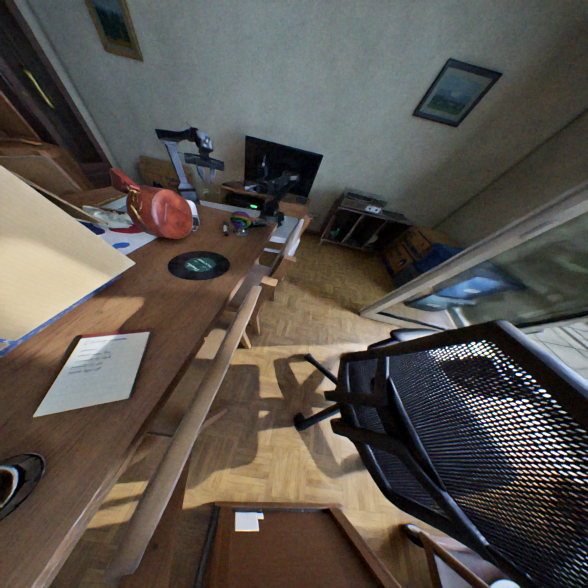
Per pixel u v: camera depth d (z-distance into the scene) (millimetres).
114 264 309
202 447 677
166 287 419
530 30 973
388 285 1819
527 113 1227
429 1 949
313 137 1533
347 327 1279
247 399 824
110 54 1303
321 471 692
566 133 1229
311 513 588
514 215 1345
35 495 181
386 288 1769
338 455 737
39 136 1323
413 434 367
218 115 1508
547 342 1619
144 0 1086
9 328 205
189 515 558
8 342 260
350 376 593
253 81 1305
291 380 926
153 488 136
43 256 230
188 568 494
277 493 628
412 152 1513
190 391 481
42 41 1271
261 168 768
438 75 1143
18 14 1021
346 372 610
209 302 410
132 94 1480
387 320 1343
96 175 1660
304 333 1166
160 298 392
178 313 372
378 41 1078
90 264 277
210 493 599
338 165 1687
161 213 457
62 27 1229
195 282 449
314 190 1932
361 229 2231
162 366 292
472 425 267
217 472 637
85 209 540
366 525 613
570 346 1638
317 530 521
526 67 1073
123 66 1346
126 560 113
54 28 1239
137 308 363
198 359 547
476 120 1294
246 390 851
